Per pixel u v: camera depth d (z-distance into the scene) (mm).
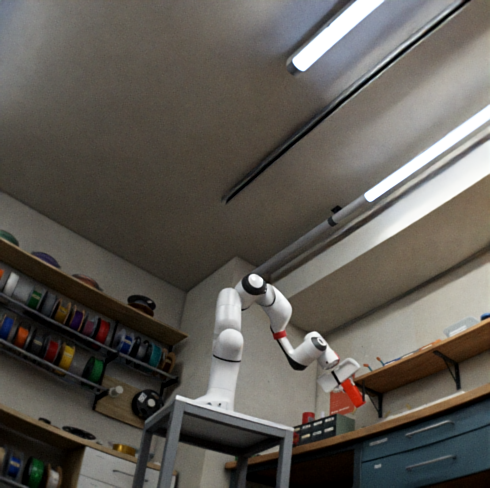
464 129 2193
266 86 2283
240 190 2810
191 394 2859
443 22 1836
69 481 2221
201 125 2506
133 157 2721
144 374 3047
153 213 3067
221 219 3044
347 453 2002
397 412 2497
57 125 2576
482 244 2508
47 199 3066
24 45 2164
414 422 1657
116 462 2304
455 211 2354
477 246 2526
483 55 1955
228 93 2337
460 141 2365
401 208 2584
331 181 2706
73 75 2308
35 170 2867
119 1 1971
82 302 3049
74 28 2088
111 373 2975
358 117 2355
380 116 2330
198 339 3148
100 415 2778
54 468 2409
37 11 2008
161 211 3045
